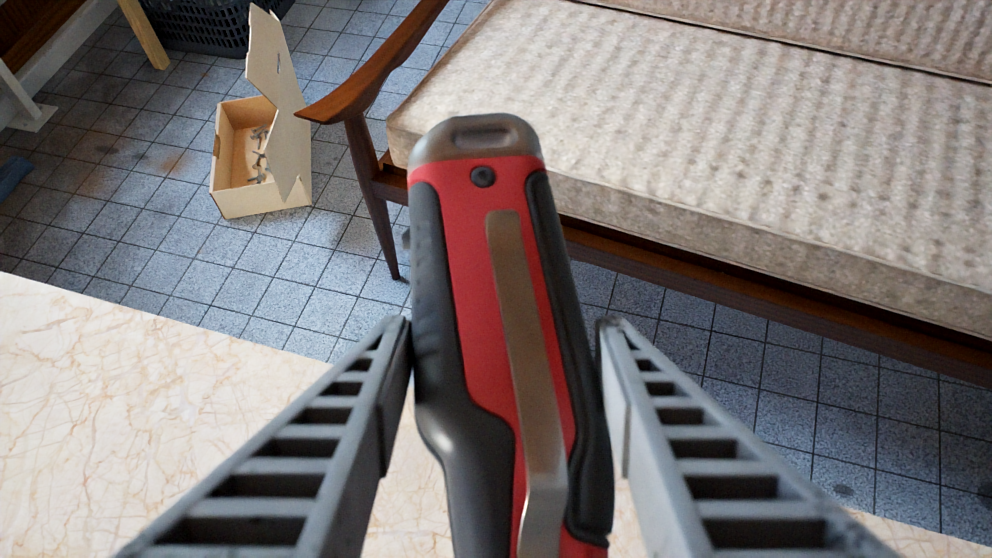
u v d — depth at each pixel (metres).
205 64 2.116
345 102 1.207
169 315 1.622
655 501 0.092
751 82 1.273
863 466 1.306
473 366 0.131
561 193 1.203
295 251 1.694
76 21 2.190
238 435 0.433
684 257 1.196
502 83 1.303
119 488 0.420
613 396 0.120
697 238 1.145
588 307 1.541
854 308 1.117
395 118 1.273
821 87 1.257
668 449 0.096
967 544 0.365
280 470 0.092
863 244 1.042
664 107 1.239
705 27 1.408
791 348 1.449
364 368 0.126
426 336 0.134
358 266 1.654
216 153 1.785
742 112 1.222
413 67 2.028
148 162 1.905
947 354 1.065
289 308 1.605
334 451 0.101
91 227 1.792
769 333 1.470
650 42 1.365
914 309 1.061
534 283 0.139
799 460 1.321
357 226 1.721
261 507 0.085
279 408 0.441
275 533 0.084
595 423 0.130
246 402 0.445
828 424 1.354
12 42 2.055
